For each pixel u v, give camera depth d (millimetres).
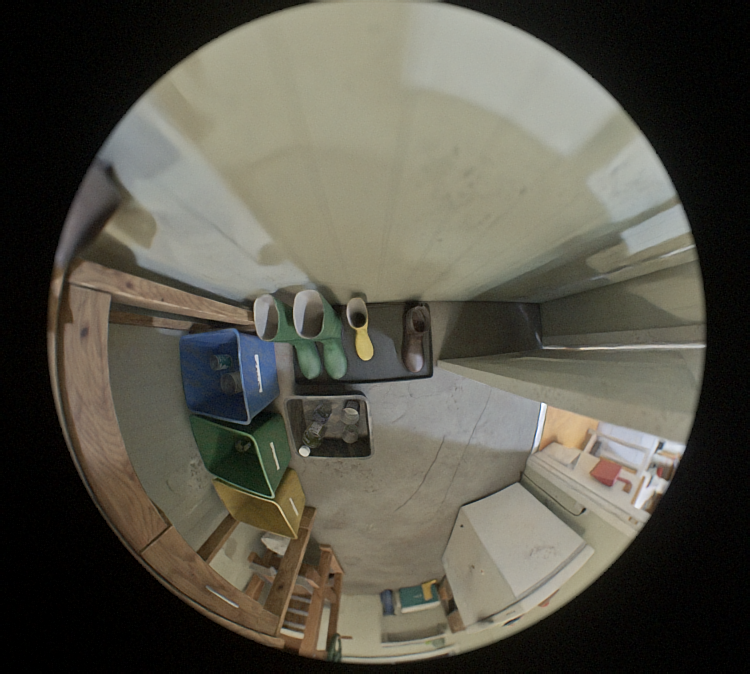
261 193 136
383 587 575
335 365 718
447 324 807
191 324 538
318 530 678
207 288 355
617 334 278
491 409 785
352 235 267
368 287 568
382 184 158
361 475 737
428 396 780
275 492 494
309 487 717
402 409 772
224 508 435
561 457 565
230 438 663
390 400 774
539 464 639
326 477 728
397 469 746
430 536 696
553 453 653
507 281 491
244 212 156
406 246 312
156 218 76
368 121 76
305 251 299
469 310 816
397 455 753
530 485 634
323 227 234
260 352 625
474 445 767
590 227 119
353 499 720
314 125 73
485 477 750
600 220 91
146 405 257
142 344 289
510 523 406
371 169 134
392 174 142
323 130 80
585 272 287
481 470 754
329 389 768
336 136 89
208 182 85
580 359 310
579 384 155
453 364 614
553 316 726
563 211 124
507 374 342
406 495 732
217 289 383
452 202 182
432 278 498
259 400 554
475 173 124
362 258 357
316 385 767
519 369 371
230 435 671
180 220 108
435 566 641
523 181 110
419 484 741
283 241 251
